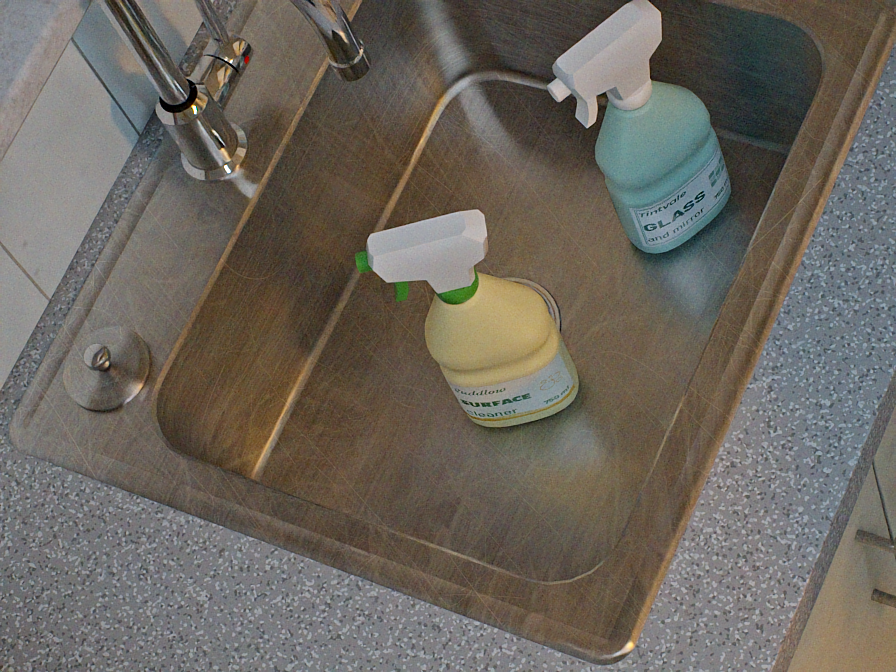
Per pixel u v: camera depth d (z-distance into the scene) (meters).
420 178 1.951
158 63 1.677
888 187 1.643
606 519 1.772
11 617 1.668
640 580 1.555
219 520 1.657
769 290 1.626
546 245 1.892
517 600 1.573
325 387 1.885
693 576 1.551
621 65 1.660
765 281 1.632
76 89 1.737
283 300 1.843
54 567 1.678
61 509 1.698
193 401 1.767
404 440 1.846
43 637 1.655
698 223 1.844
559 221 1.899
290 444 1.870
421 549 1.608
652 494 1.582
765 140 1.880
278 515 1.648
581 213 1.897
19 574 1.682
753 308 1.625
